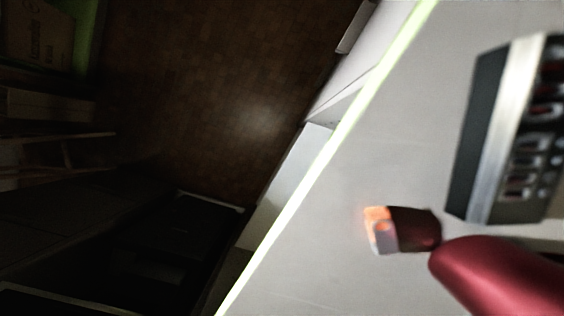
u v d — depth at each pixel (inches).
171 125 42.22
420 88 4.62
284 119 40.87
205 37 36.17
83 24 32.87
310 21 34.69
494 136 4.06
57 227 24.07
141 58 37.82
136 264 26.77
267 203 26.29
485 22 4.12
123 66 38.44
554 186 4.23
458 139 5.00
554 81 3.53
